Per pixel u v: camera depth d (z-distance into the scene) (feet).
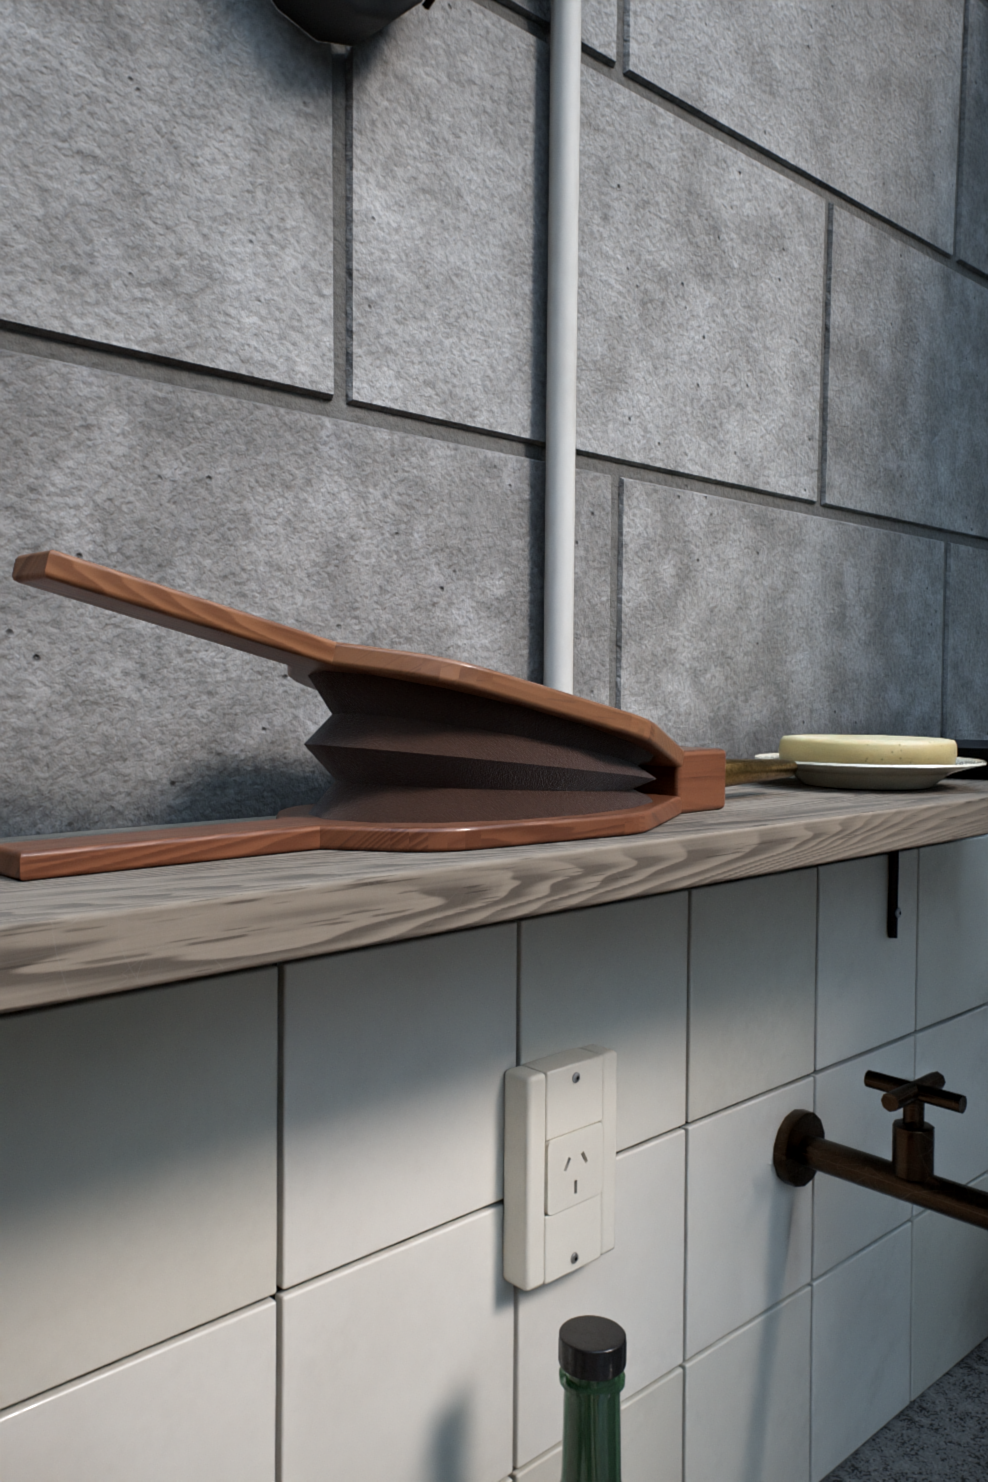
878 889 2.935
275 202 1.691
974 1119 3.360
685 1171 2.431
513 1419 2.106
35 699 1.476
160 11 1.563
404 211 1.853
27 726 1.470
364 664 1.349
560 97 2.016
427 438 1.908
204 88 1.610
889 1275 3.039
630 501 2.263
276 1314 1.755
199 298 1.612
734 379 2.478
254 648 1.332
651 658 2.325
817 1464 2.818
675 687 2.382
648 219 2.263
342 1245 1.812
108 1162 1.542
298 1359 1.764
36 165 1.456
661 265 2.296
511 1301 2.076
